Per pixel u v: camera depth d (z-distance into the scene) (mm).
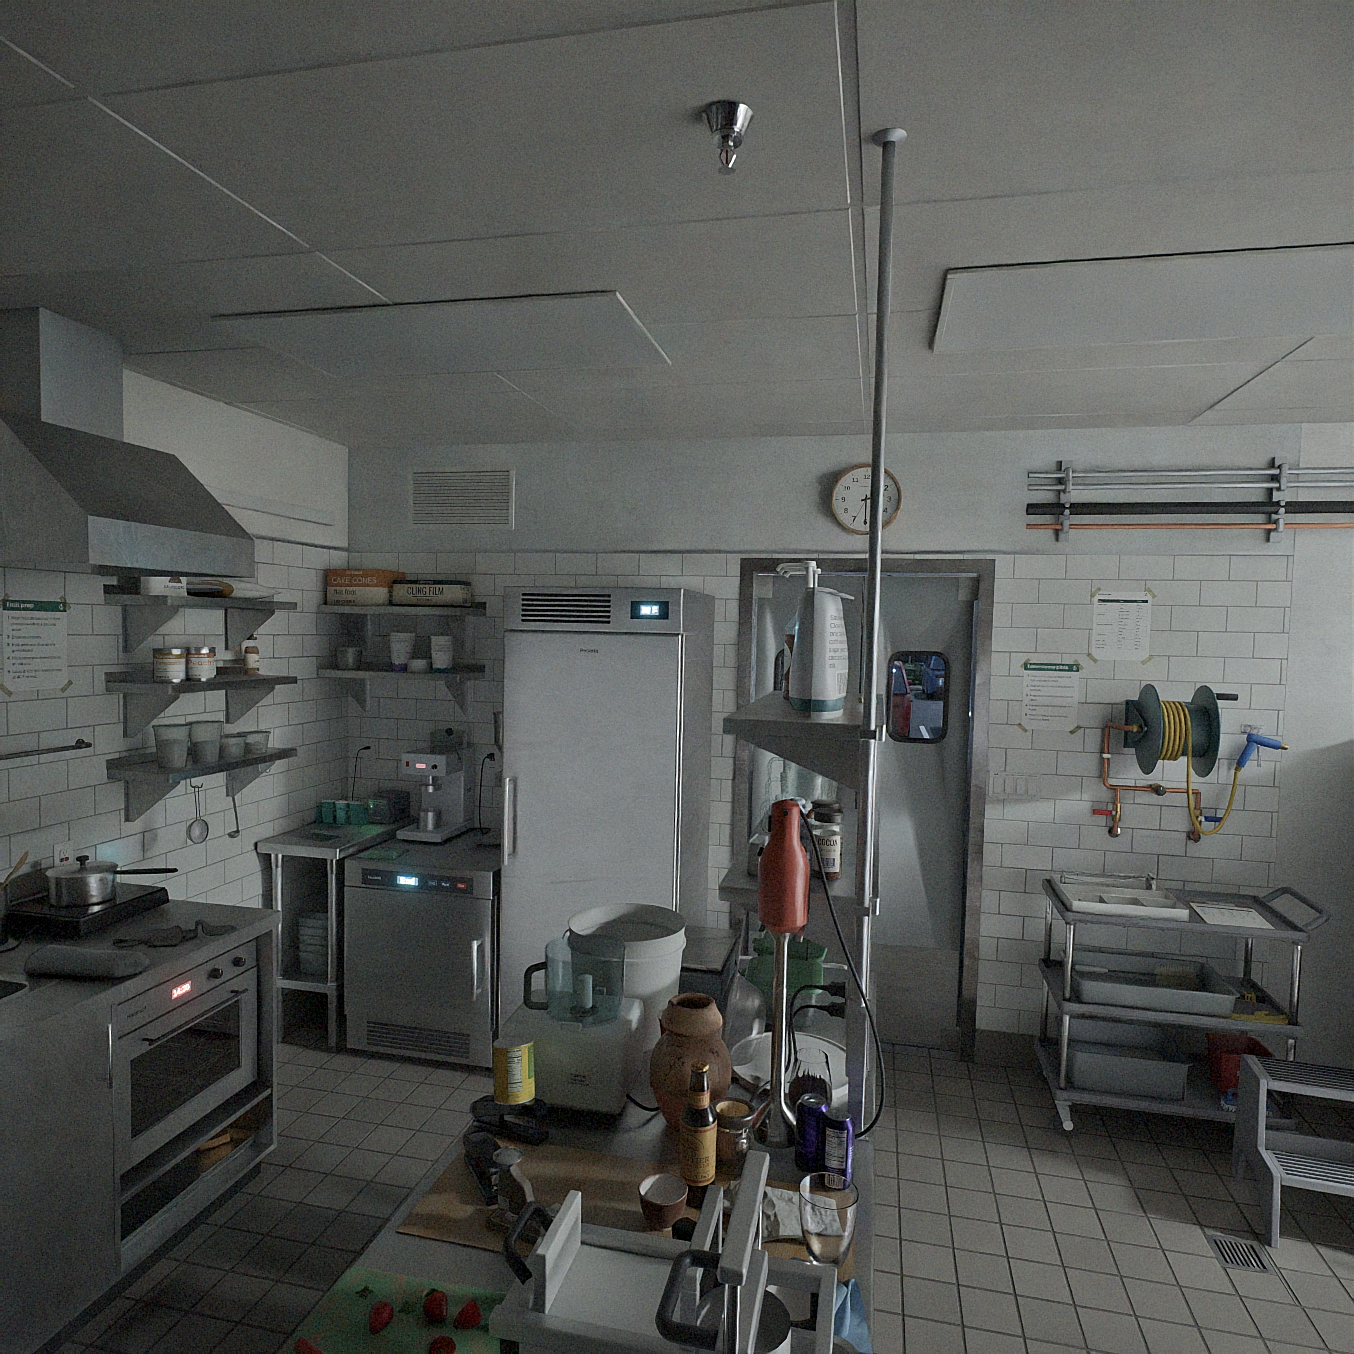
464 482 4243
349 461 4372
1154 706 3362
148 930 2630
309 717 4140
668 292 2262
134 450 2727
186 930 2681
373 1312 1175
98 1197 2266
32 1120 2078
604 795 3432
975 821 3795
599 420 3674
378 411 3605
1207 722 3320
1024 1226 2787
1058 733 3710
